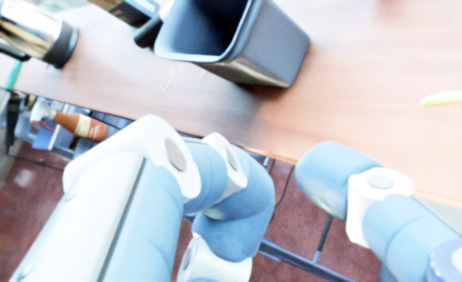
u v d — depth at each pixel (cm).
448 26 51.5
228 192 11.2
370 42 58.8
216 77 82.7
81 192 6.6
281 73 64.1
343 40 62.4
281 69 64.0
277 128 65.8
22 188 481.0
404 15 56.4
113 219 5.9
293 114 64.4
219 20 76.3
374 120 54.0
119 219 6.0
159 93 97.0
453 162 45.6
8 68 212.8
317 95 62.2
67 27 151.2
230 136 73.4
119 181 6.7
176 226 7.0
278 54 63.2
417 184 47.4
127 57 116.8
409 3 56.5
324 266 179.3
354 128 55.7
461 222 70.9
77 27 154.7
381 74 55.7
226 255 12.5
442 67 50.2
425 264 9.9
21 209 459.8
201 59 60.5
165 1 111.3
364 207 12.0
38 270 5.2
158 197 6.8
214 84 82.4
